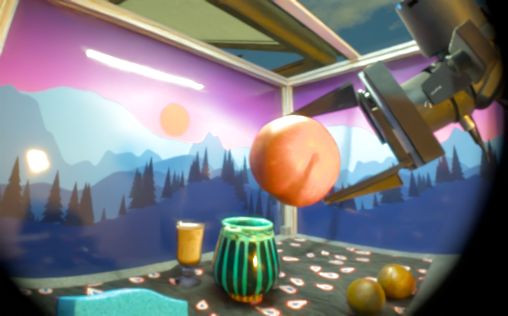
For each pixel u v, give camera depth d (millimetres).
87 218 580
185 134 819
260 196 1008
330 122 1053
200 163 839
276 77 1180
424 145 179
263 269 464
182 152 799
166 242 707
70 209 558
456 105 186
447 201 677
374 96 218
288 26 1427
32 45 560
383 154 865
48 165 544
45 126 555
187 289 527
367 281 400
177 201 756
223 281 469
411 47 824
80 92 624
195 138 843
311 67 2104
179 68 849
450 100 188
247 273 456
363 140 932
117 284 520
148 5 2521
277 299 488
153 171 722
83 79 634
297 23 1485
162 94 787
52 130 564
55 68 590
